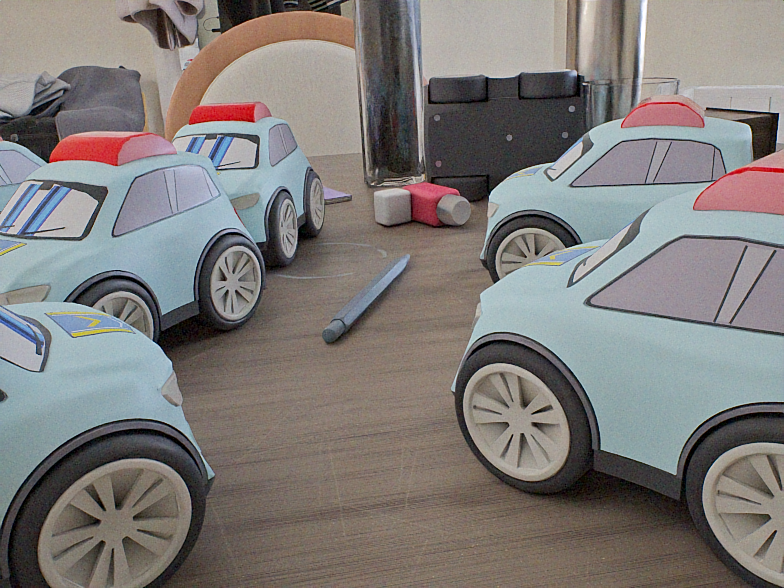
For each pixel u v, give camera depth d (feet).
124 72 7.434
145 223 1.119
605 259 0.710
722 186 0.644
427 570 0.671
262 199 1.526
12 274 0.984
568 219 1.227
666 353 0.642
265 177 1.564
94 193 1.087
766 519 0.611
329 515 0.757
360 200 2.261
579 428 0.699
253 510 0.772
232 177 1.539
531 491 0.763
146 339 0.734
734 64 7.593
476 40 8.335
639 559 0.669
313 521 0.749
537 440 0.746
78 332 0.699
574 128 2.092
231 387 1.057
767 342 0.593
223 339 1.234
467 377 0.780
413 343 1.174
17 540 0.568
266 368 1.113
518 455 0.769
